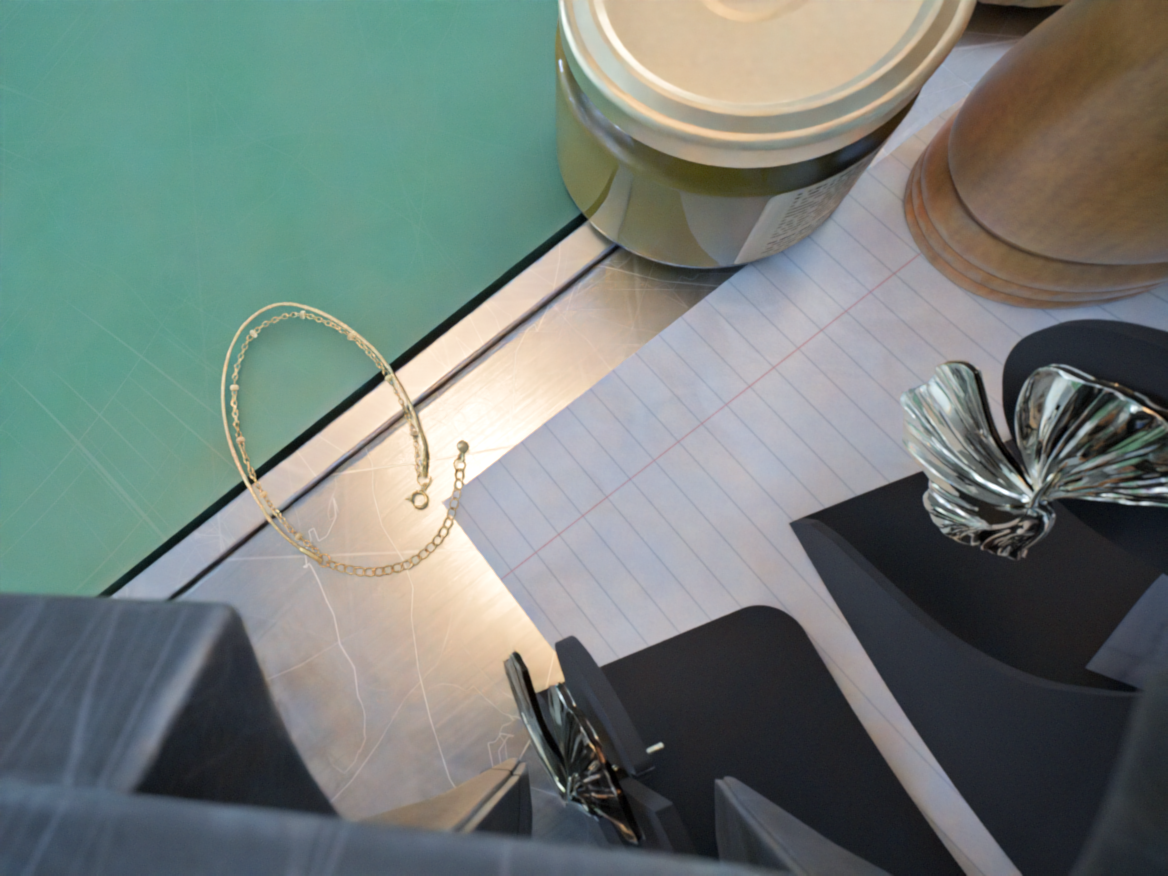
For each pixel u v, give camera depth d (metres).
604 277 0.233
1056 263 0.188
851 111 0.156
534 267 0.238
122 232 0.274
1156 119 0.151
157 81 0.288
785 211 0.187
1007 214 0.180
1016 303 0.204
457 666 0.215
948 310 0.209
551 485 0.221
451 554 0.223
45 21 0.308
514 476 0.224
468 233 0.244
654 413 0.220
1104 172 0.161
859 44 0.158
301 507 0.236
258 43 0.281
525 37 0.257
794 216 0.192
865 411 0.208
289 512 0.237
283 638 0.228
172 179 0.275
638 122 0.167
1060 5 0.224
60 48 0.302
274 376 0.247
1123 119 0.153
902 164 0.221
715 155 0.165
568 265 0.235
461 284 0.241
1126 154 0.157
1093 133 0.158
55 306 0.273
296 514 0.236
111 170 0.282
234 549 0.241
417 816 0.093
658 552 0.210
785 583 0.202
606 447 0.220
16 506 0.256
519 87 0.253
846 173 0.178
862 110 0.156
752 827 0.100
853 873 0.084
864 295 0.215
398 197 0.253
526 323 0.235
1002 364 0.203
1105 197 0.164
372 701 0.218
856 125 0.157
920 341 0.209
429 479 0.228
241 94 0.278
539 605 0.214
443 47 0.263
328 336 0.246
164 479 0.247
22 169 0.292
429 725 0.213
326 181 0.261
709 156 0.166
